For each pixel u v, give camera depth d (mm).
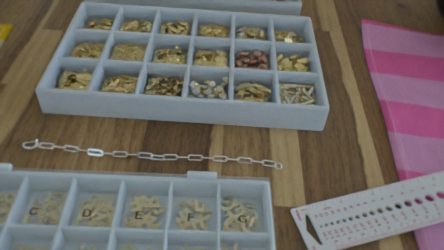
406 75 382
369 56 399
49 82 328
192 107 317
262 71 344
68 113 325
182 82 344
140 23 405
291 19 403
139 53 367
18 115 324
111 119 326
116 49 369
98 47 373
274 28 410
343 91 364
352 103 354
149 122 326
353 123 337
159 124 325
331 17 449
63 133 313
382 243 263
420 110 349
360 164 307
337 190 290
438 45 418
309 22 396
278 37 392
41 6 434
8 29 399
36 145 301
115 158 299
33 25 410
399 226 264
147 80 346
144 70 338
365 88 369
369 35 420
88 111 323
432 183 286
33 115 325
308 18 401
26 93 342
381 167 306
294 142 319
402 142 322
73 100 316
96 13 406
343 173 300
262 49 378
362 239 258
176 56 375
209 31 396
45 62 371
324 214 271
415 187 284
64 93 312
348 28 435
